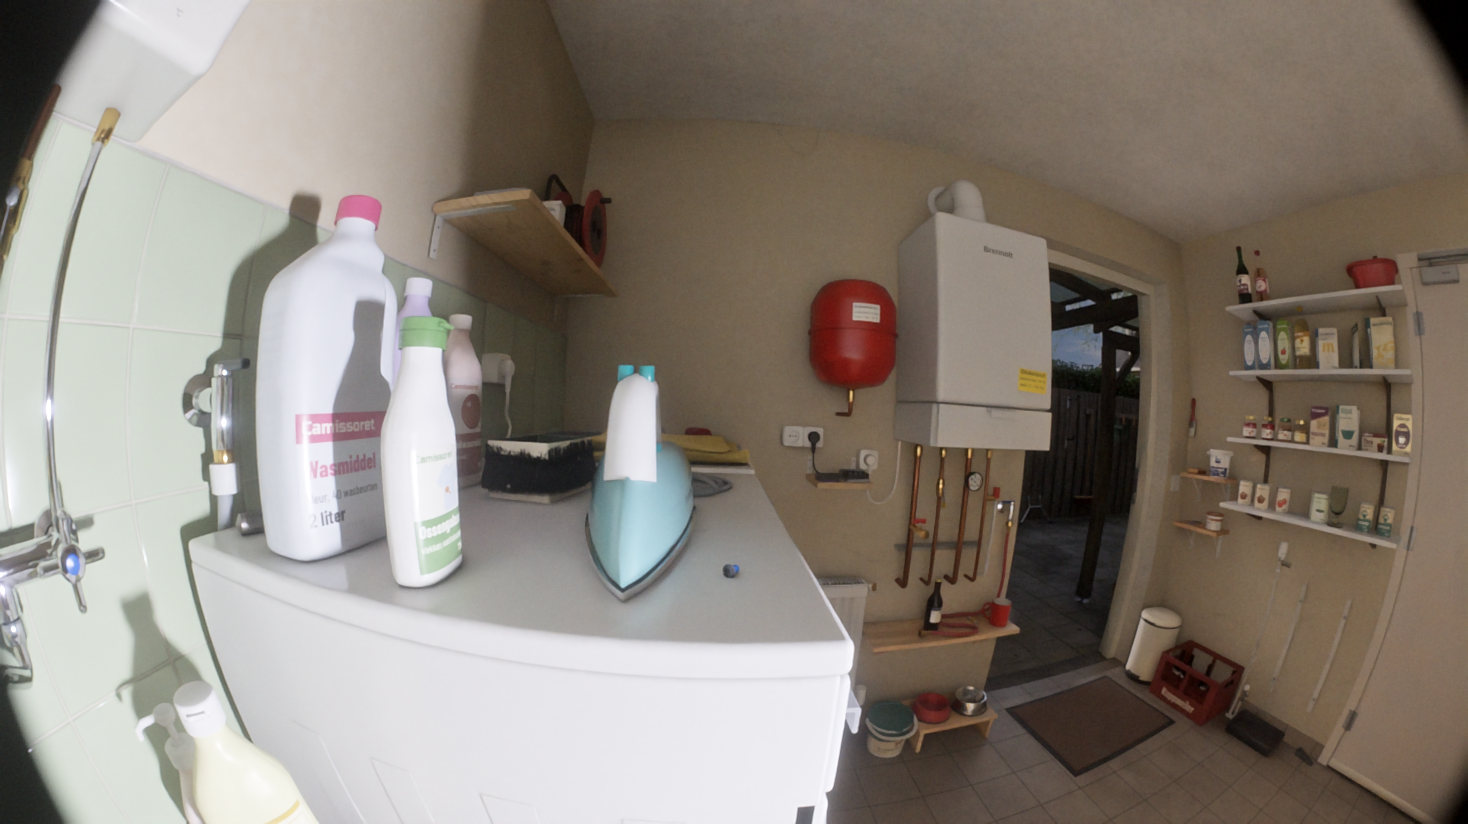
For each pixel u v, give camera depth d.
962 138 1.362
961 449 1.586
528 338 1.102
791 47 0.996
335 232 0.235
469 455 0.532
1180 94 0.694
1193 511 1.654
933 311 1.237
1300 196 0.736
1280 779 0.570
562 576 0.279
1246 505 1.218
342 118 0.316
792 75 1.133
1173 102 0.744
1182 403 1.702
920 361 1.334
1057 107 1.021
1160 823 0.738
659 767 0.210
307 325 0.202
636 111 1.328
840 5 0.801
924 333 1.303
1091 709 1.494
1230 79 0.507
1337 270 0.687
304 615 0.183
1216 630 1.364
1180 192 1.201
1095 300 2.358
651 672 0.206
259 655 0.179
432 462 0.230
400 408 0.214
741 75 1.143
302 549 0.206
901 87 1.130
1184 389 1.697
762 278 1.472
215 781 0.069
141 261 0.100
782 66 1.090
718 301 1.465
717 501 0.555
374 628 0.190
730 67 1.101
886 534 1.583
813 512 1.552
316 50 0.215
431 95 0.482
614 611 0.237
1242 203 1.032
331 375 0.229
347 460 0.250
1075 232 1.567
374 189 0.432
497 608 0.218
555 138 1.056
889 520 1.580
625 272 1.428
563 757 0.205
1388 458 0.457
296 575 0.189
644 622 0.227
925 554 1.605
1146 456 1.817
